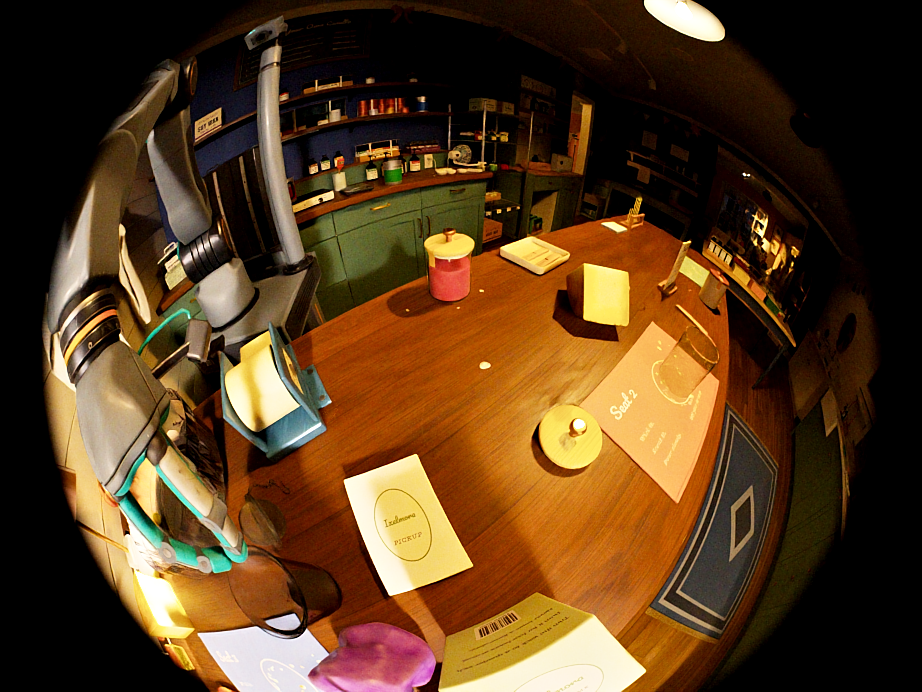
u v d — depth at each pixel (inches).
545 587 6.69
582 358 14.48
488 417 11.93
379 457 10.41
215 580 3.88
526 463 10.41
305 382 12.27
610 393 12.67
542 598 5.63
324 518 8.26
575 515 8.71
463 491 9.59
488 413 12.07
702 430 10.61
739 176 87.44
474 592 6.72
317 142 43.92
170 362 3.02
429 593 6.63
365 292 63.62
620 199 139.05
